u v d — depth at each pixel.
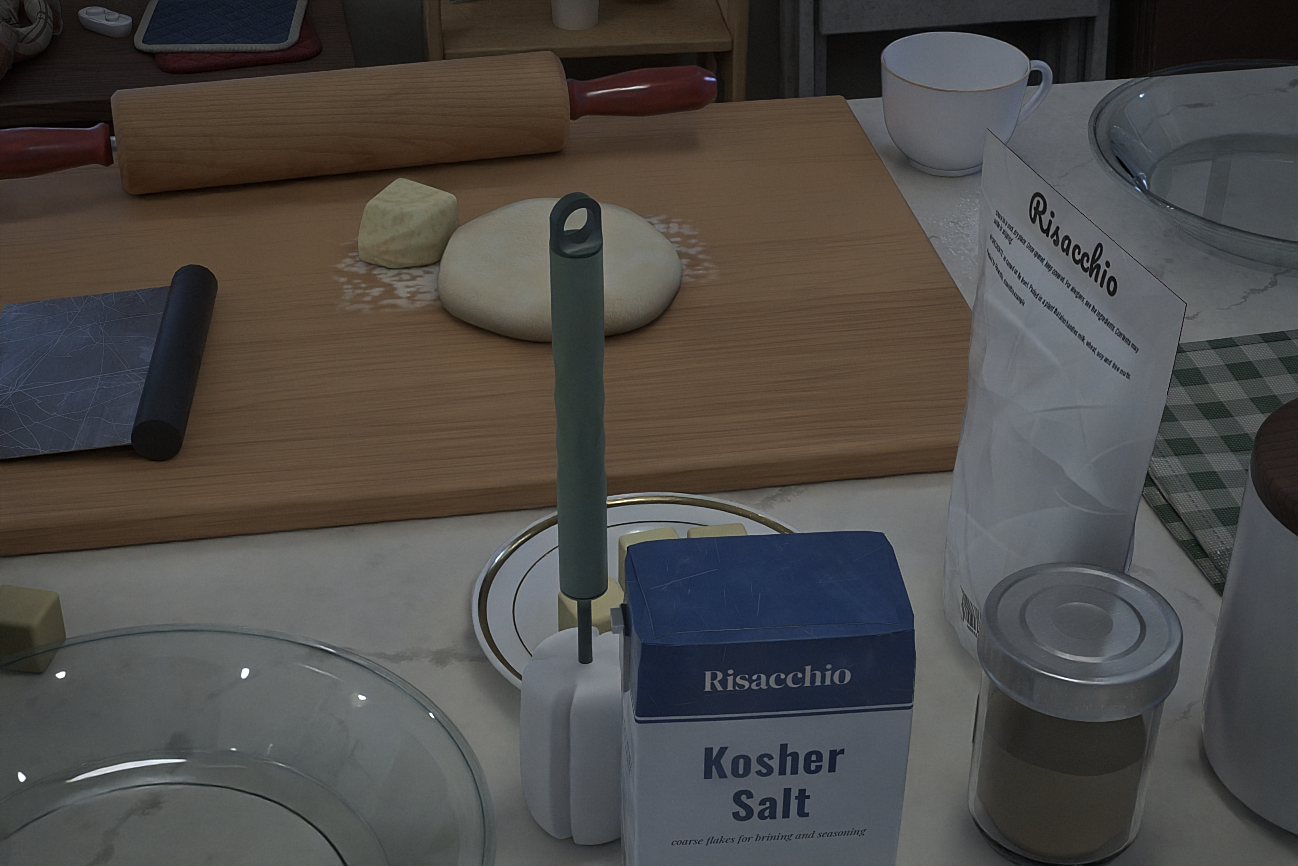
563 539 0.746
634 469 0.994
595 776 0.783
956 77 1.324
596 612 0.877
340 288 1.134
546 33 2.668
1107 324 0.782
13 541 0.956
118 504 0.965
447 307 1.103
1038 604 0.776
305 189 1.231
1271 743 0.798
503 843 0.813
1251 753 0.809
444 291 1.101
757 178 1.248
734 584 0.705
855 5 2.813
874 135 1.343
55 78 2.535
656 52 2.656
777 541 0.725
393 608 0.934
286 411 1.032
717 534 0.923
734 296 1.130
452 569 0.958
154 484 0.979
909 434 1.020
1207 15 2.903
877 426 1.025
